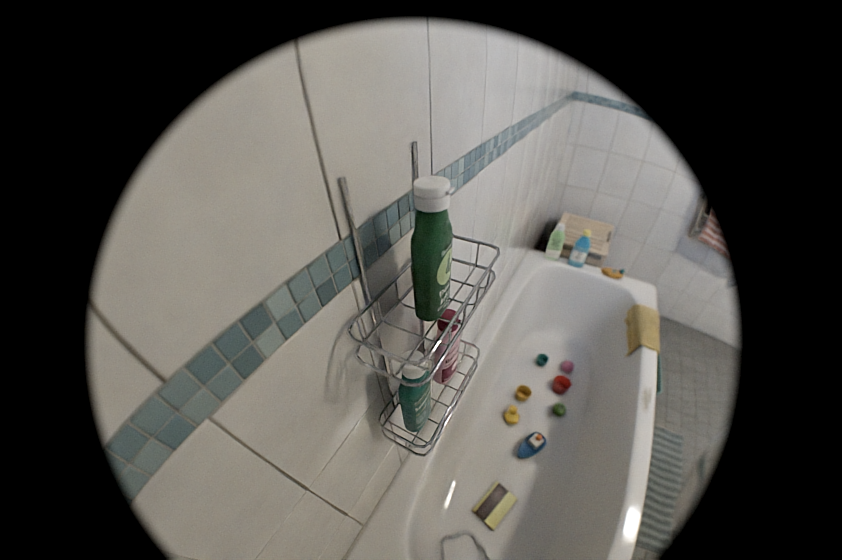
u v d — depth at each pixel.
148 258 0.150
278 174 0.205
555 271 1.500
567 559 0.850
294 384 0.313
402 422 0.713
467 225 0.604
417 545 0.868
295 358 0.300
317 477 0.435
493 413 1.395
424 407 0.513
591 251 1.517
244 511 0.306
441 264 0.337
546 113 0.893
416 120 0.321
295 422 0.338
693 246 1.539
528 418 1.371
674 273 1.722
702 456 0.107
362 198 0.297
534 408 1.403
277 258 0.235
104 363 0.143
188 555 0.243
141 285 0.152
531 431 1.327
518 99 0.598
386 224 0.353
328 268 0.294
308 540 0.483
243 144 0.173
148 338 0.166
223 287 0.202
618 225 1.738
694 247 1.538
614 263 1.920
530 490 1.156
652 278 1.833
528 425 1.347
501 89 0.496
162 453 0.197
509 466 1.229
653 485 1.233
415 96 0.301
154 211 0.143
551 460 1.230
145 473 0.188
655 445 1.361
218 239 0.186
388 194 0.333
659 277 1.801
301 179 0.225
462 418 1.137
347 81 0.218
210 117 0.146
